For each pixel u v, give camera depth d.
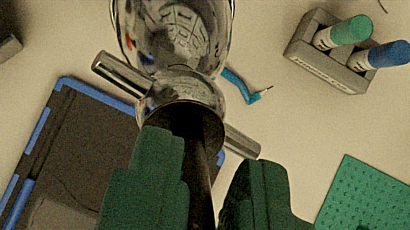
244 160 0.150
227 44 0.214
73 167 0.548
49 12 0.555
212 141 0.176
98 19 0.564
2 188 0.548
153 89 0.175
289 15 0.597
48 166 0.545
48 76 0.555
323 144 0.604
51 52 0.556
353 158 0.607
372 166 0.613
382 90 0.615
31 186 0.536
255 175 0.139
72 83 0.547
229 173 0.586
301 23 0.592
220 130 0.174
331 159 0.605
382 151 0.615
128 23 0.210
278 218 0.125
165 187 0.124
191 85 0.174
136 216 0.111
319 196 0.603
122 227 0.108
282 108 0.596
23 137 0.551
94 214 0.551
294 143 0.598
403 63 0.493
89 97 0.550
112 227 0.107
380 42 0.615
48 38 0.555
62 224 0.547
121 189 0.117
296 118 0.599
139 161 0.131
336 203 0.604
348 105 0.609
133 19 0.208
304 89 0.600
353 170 0.607
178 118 0.170
